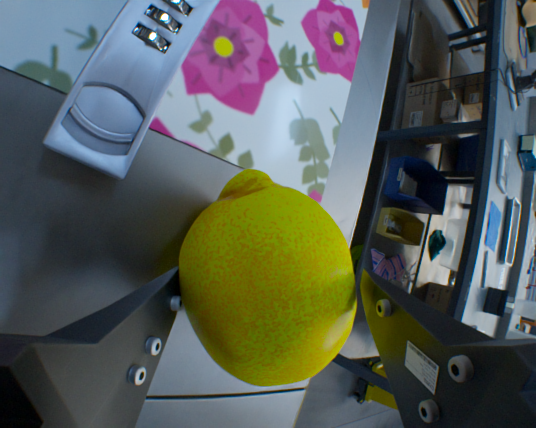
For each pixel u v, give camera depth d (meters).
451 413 0.062
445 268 2.067
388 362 0.095
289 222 0.103
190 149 0.143
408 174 1.630
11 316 0.102
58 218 0.111
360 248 1.776
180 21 0.116
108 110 0.106
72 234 0.115
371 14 0.217
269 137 0.167
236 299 0.096
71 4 0.104
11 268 0.101
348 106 0.205
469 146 1.995
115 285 0.127
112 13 0.114
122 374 0.078
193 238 0.111
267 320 0.096
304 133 0.182
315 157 0.188
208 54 0.142
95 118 0.104
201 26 0.122
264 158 0.166
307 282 0.098
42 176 0.107
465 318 0.939
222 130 0.151
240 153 0.158
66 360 0.057
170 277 0.111
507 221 1.145
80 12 0.106
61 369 0.055
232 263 0.098
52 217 0.110
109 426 0.070
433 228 1.882
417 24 1.644
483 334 0.070
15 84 0.097
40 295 0.108
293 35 0.172
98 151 0.106
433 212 1.560
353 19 0.203
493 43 1.071
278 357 0.099
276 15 0.164
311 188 0.188
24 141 0.102
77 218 0.116
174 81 0.134
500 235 1.124
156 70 0.113
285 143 0.174
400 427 2.637
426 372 0.073
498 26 1.067
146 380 0.091
